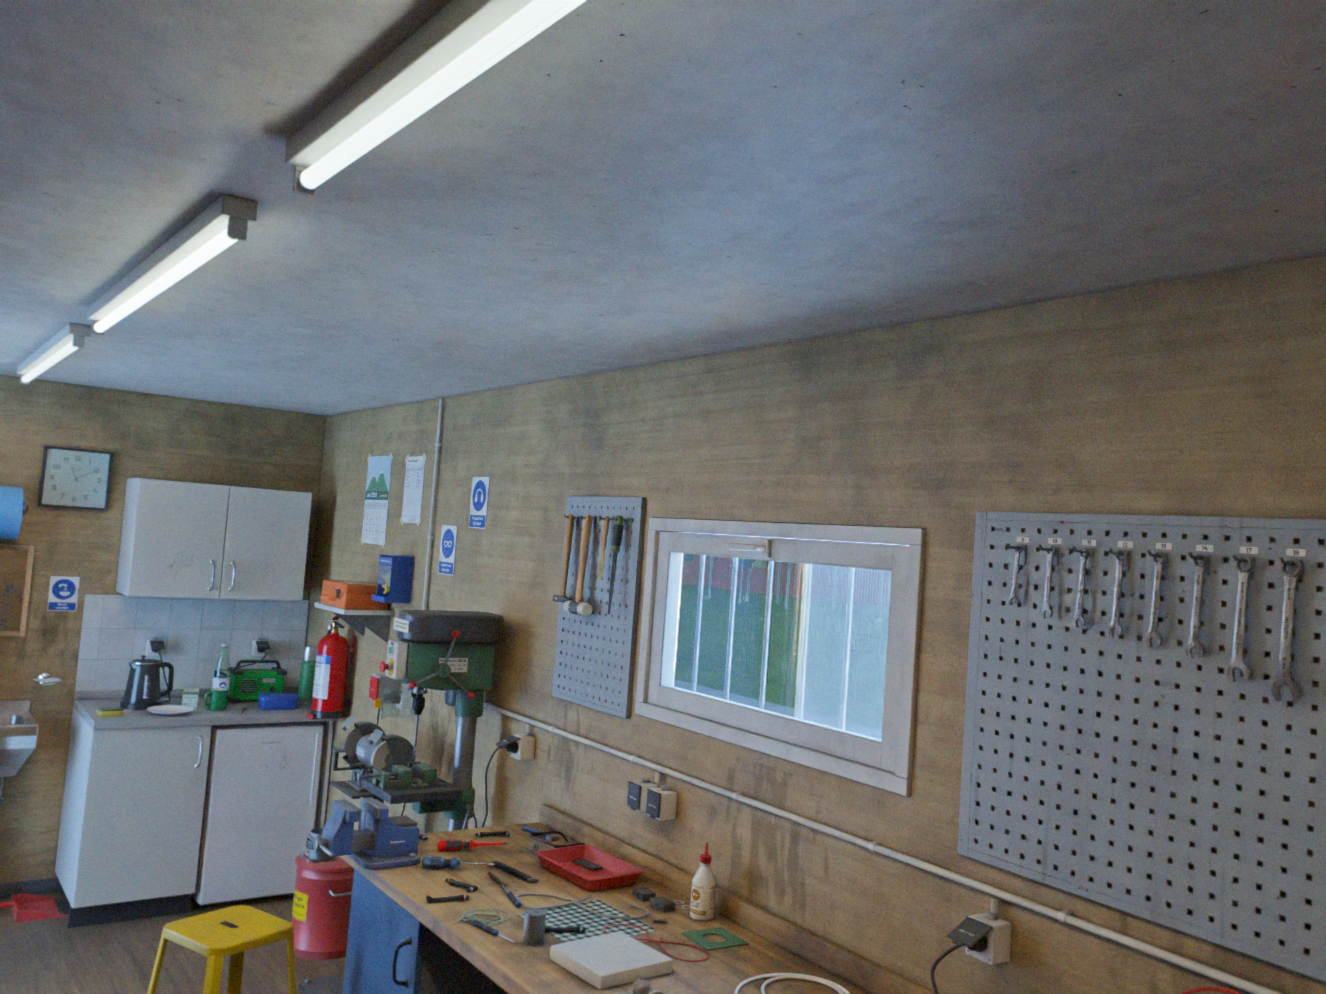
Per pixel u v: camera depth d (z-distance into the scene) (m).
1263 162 1.482
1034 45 1.195
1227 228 1.764
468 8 1.145
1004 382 2.379
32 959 4.550
